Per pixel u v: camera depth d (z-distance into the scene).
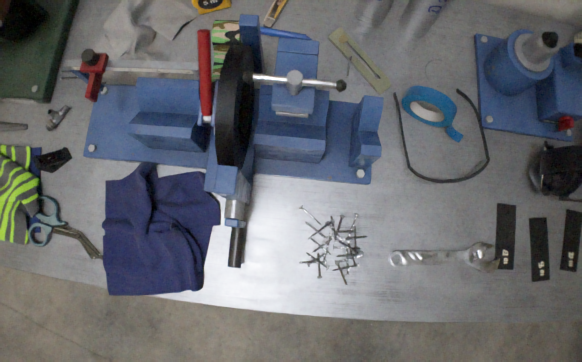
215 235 0.602
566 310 0.578
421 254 0.589
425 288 0.588
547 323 1.425
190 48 0.650
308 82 0.381
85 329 1.424
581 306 0.579
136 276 0.582
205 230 0.602
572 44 0.542
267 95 0.515
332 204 0.610
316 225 0.604
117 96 0.617
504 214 0.602
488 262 0.580
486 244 0.588
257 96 0.596
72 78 0.642
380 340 1.424
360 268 0.594
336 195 0.612
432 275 0.591
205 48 0.368
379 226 0.604
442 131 0.629
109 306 1.441
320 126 0.537
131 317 1.435
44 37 0.627
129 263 0.585
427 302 0.584
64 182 0.614
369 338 1.426
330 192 0.613
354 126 0.574
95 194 0.611
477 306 0.582
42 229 0.601
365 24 0.657
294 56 0.420
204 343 1.422
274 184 0.614
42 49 0.623
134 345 1.417
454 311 0.582
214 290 0.588
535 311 0.579
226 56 0.428
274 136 0.504
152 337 1.423
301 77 0.375
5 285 1.447
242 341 1.425
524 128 0.619
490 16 0.668
